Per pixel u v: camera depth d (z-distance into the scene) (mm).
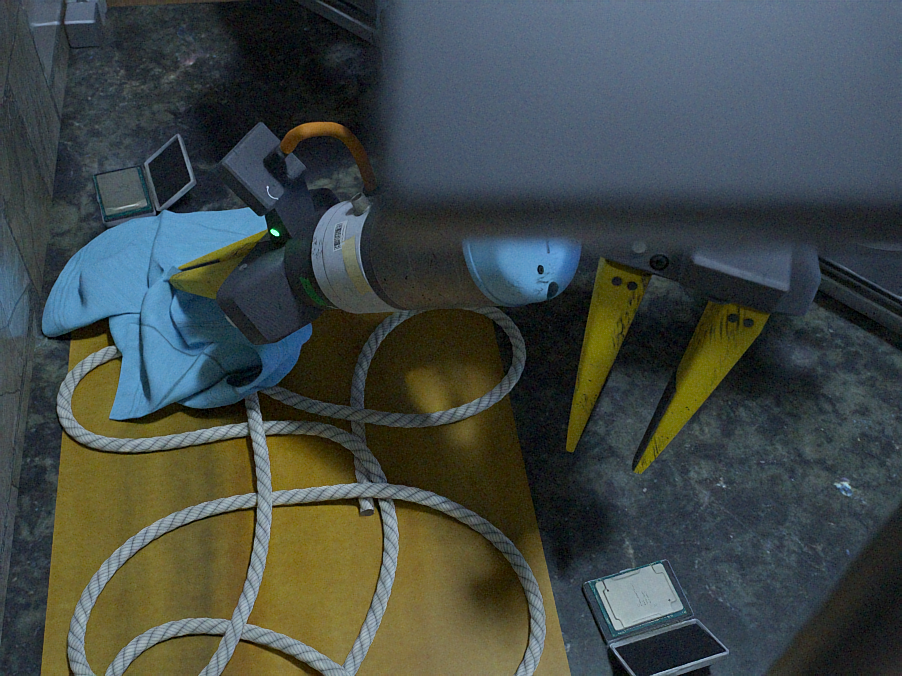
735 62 72
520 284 472
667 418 504
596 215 73
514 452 688
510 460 684
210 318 706
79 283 752
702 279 370
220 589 620
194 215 775
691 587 636
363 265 530
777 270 367
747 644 616
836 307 781
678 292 782
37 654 592
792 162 73
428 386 717
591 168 72
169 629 594
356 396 698
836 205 73
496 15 71
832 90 73
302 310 595
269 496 641
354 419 681
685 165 72
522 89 71
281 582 624
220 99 892
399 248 508
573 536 654
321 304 585
